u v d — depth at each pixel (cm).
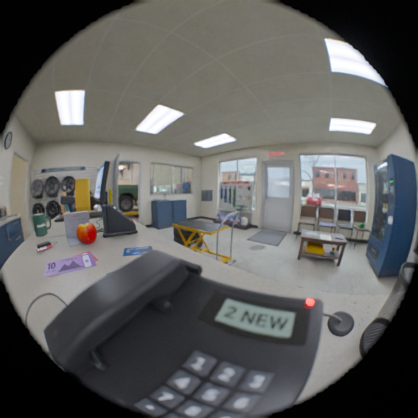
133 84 109.9
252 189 408.7
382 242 67.1
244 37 46.8
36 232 22.8
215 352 5.4
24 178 87.0
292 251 225.6
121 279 8.5
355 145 171.1
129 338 6.0
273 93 132.0
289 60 61.2
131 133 266.7
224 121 242.7
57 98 53.3
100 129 206.0
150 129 262.7
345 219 213.4
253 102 165.6
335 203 246.1
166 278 10.0
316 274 136.2
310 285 118.1
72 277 15.1
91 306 5.2
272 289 18.6
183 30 40.1
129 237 43.7
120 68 72.4
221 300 9.8
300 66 63.0
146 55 65.9
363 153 156.6
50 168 164.6
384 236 64.2
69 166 210.1
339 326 5.7
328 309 10.0
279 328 6.0
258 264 193.7
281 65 73.9
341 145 204.6
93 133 211.8
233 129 278.7
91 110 130.3
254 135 301.0
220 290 11.0
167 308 8.8
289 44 37.8
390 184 51.4
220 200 498.8
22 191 92.3
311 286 115.6
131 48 48.2
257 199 404.1
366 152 147.8
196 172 541.9
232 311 8.6
